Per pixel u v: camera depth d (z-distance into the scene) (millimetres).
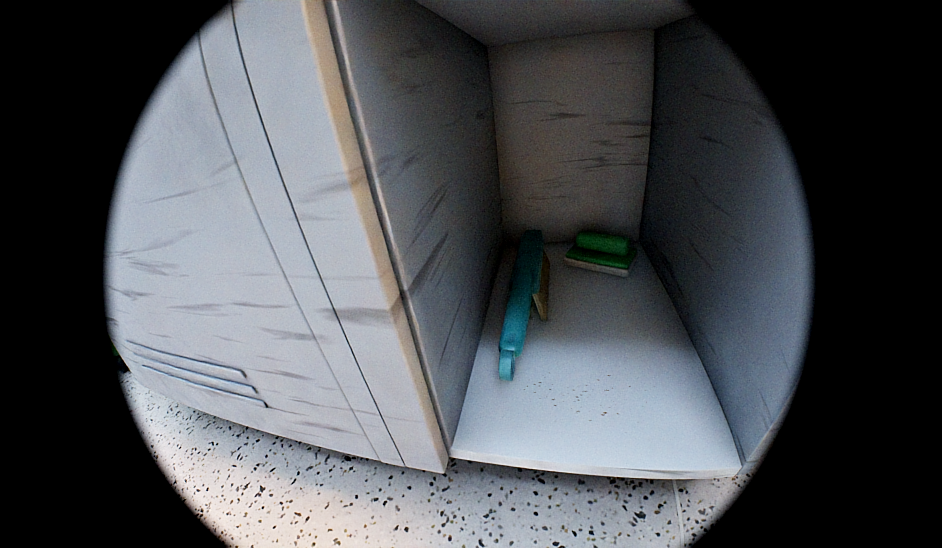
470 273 330
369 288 161
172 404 491
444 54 245
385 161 155
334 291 169
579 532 277
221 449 407
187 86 124
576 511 295
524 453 249
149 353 293
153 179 160
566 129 470
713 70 240
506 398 299
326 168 131
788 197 164
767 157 183
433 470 254
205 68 118
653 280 425
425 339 207
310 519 318
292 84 115
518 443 257
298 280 171
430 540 291
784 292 172
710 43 233
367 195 145
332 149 126
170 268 200
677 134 344
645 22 317
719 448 217
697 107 286
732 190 237
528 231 483
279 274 173
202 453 401
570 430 260
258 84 117
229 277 186
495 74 453
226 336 225
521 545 276
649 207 467
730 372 238
